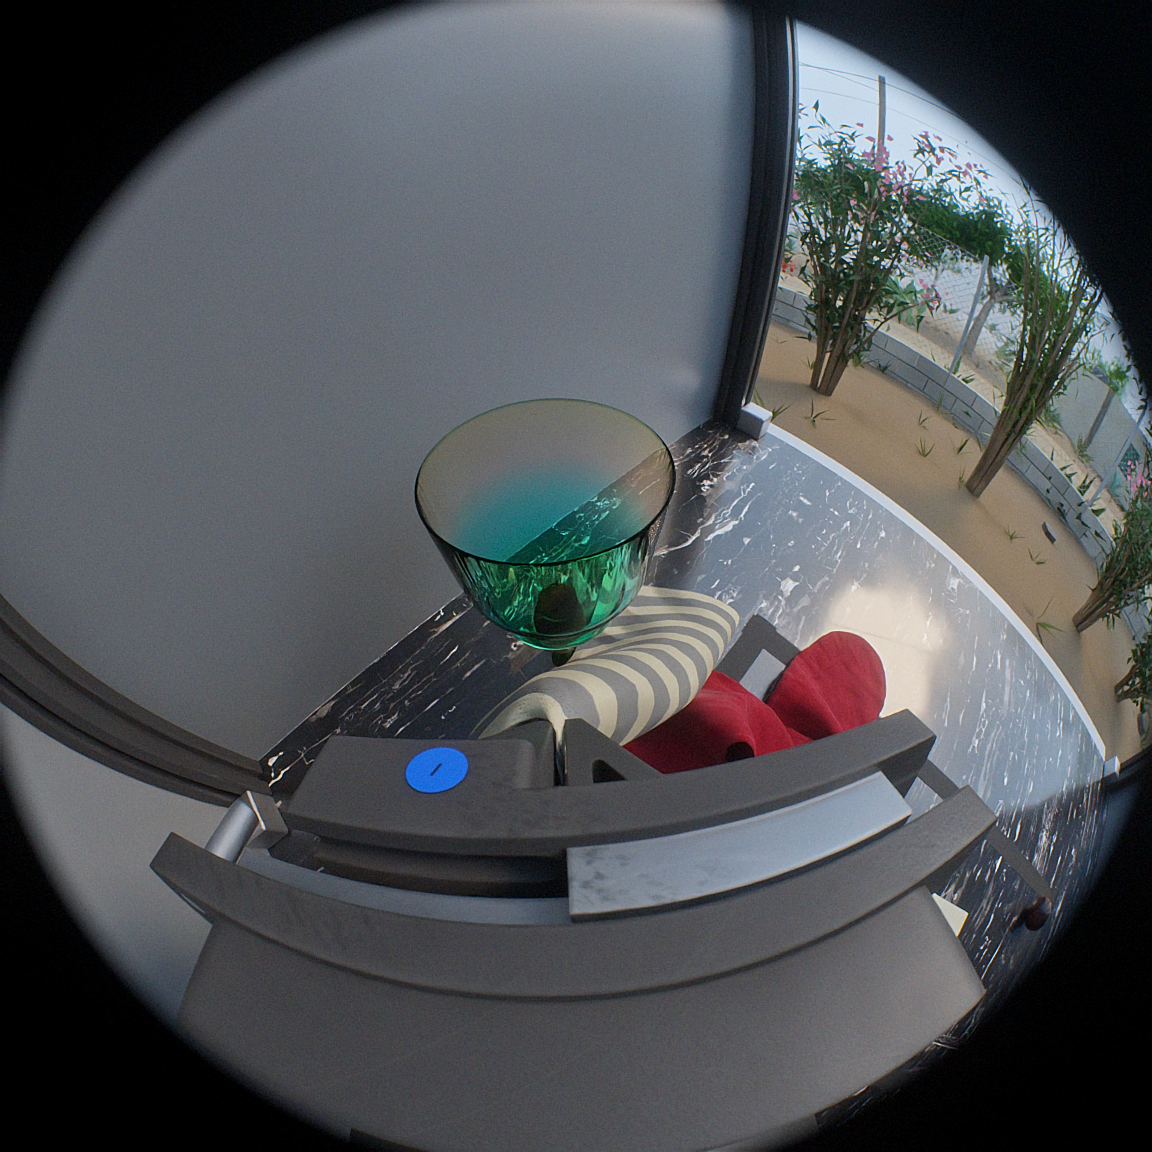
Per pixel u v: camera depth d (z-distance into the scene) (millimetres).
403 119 56
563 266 160
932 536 305
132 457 68
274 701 187
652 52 55
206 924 65
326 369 118
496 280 143
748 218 212
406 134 63
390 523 192
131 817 67
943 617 245
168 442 80
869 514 316
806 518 311
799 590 268
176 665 120
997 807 137
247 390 97
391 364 138
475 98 61
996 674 204
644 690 128
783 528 304
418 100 51
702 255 217
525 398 207
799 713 203
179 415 79
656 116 102
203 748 142
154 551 93
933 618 245
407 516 198
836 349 1984
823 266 1707
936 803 159
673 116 105
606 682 116
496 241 127
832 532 302
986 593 259
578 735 85
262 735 190
